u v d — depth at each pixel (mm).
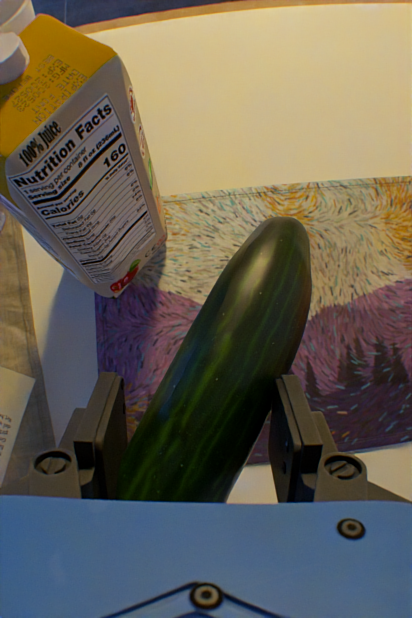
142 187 253
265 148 378
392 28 413
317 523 74
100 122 188
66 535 70
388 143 377
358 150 376
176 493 133
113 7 1468
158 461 135
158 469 134
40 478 103
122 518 75
